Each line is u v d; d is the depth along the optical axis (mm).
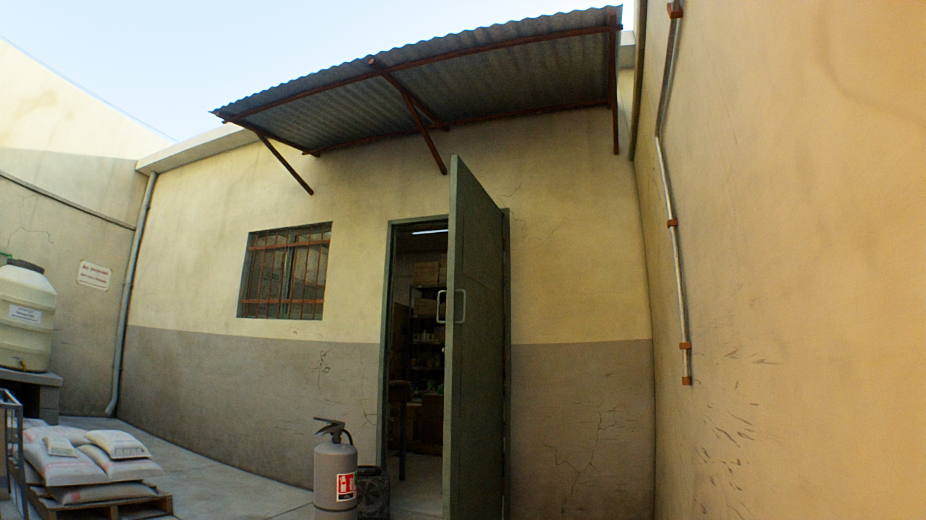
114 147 3911
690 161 1121
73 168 3371
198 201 3872
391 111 2720
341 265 3012
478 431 1902
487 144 2923
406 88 2400
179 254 3743
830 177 401
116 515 1320
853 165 346
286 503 2225
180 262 3701
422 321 7200
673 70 1152
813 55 387
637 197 2472
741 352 770
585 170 2634
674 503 1385
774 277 601
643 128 1947
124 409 3460
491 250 2374
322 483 1537
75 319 3214
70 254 3229
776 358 588
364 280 2910
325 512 1494
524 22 1756
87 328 3346
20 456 933
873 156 305
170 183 4195
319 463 1571
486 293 2219
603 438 2125
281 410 2818
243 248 3420
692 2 823
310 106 2513
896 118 255
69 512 1194
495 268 2423
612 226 2472
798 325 510
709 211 980
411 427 4237
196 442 3001
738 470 727
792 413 509
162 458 2581
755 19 527
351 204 3150
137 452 1673
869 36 265
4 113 2444
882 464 262
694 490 1094
